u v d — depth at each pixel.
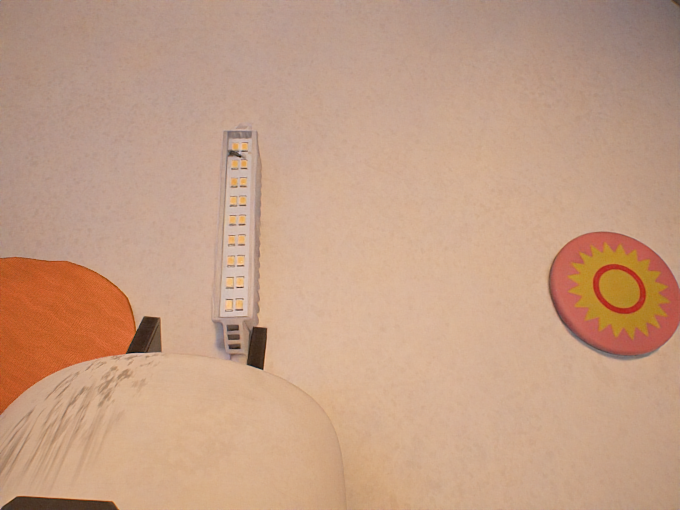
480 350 0.191
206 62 0.240
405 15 0.263
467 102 0.242
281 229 0.207
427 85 0.244
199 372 0.089
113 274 0.193
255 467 0.076
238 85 0.236
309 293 0.196
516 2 0.274
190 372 0.088
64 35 0.241
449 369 0.188
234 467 0.074
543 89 0.249
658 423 0.185
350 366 0.185
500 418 0.181
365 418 0.178
